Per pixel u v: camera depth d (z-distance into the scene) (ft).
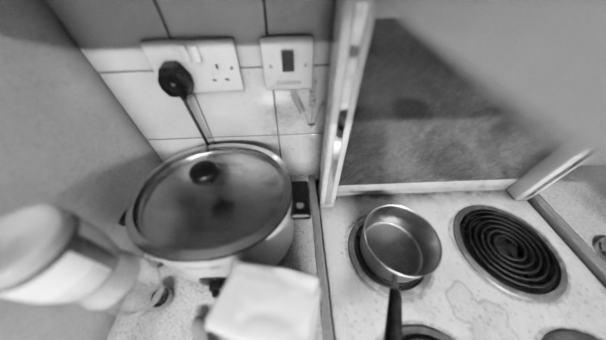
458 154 1.476
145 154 1.539
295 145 1.639
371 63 0.986
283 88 1.246
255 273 0.800
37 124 0.897
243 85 1.234
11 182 0.808
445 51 0.261
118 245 1.280
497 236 1.538
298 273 0.796
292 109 1.394
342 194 1.818
